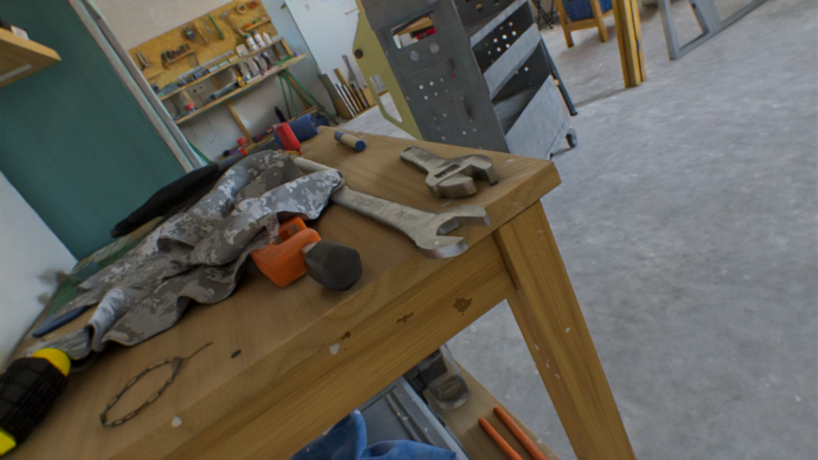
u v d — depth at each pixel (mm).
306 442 371
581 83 3158
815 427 887
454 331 403
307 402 363
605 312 1354
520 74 2248
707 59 2579
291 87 6148
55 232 927
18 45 630
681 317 1227
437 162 473
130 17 5320
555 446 1078
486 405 944
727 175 1644
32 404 374
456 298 396
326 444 809
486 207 372
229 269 494
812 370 975
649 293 1343
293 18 5714
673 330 1204
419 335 390
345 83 5741
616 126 2363
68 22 865
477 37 1644
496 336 1465
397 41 6558
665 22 2735
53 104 883
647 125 2226
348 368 371
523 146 1857
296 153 784
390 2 1586
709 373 1066
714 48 2669
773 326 1095
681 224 1532
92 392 396
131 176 957
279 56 5930
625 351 1213
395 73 1792
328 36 5893
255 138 5668
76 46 877
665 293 1318
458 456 726
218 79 5798
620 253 1542
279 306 380
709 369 1074
